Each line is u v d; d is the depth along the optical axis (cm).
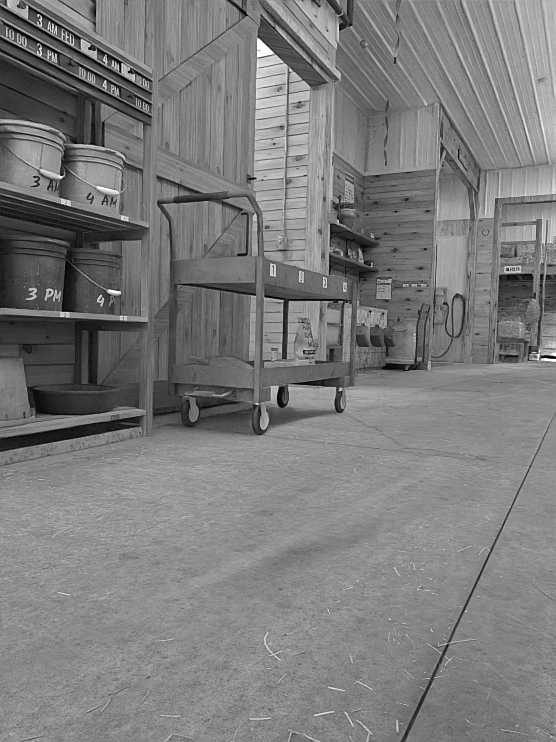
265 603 93.9
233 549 117.2
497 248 1125.1
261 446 227.0
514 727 65.4
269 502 150.9
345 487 168.3
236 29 342.6
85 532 124.6
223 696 69.5
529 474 191.6
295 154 495.5
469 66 706.6
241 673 74.3
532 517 144.4
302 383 339.9
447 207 1166.3
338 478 178.8
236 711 66.8
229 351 356.5
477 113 851.3
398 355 804.9
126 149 267.3
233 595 96.5
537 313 1438.5
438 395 459.2
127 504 145.7
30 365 237.8
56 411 216.9
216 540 122.0
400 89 777.0
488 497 161.8
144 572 104.7
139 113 226.9
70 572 103.8
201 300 328.1
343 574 106.3
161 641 81.4
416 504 152.9
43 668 74.2
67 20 194.5
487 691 71.9
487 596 98.8
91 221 225.5
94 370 261.7
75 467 183.5
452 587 102.0
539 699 70.6
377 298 863.4
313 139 484.4
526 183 1100.6
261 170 510.9
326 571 107.5
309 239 489.1
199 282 251.5
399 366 854.4
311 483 171.8
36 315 189.4
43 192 200.4
